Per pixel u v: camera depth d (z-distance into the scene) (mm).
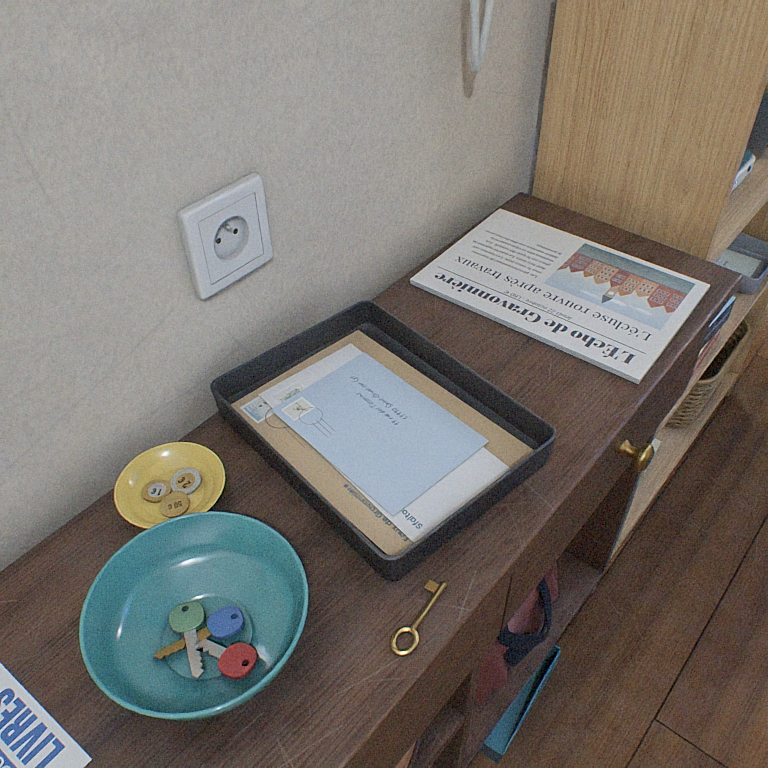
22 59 422
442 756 992
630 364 701
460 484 598
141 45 477
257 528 522
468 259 834
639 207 894
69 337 536
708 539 1496
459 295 785
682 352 724
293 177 647
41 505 585
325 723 467
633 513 1455
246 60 550
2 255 467
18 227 467
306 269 718
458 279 807
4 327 491
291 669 493
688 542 1492
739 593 1404
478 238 866
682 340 734
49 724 466
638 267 818
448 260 834
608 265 821
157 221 552
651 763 1181
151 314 589
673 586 1420
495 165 920
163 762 450
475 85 805
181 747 456
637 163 864
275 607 511
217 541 537
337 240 736
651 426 854
